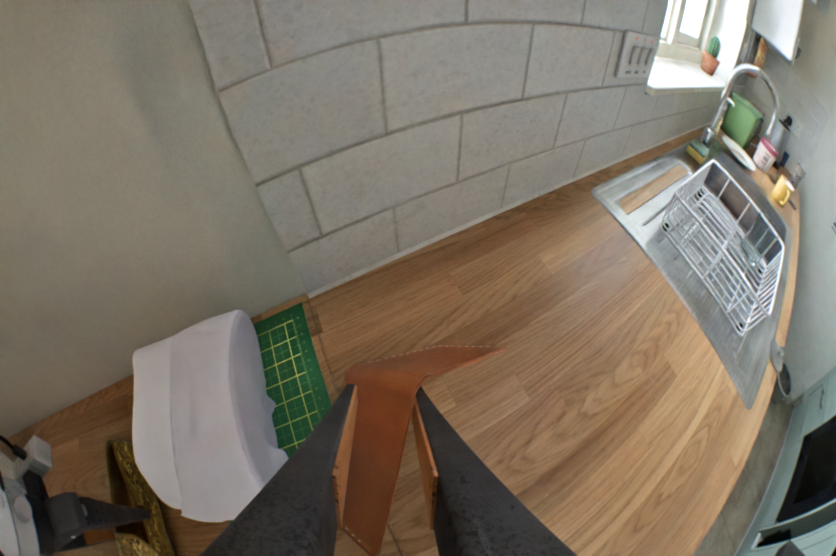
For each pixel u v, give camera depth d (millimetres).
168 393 193
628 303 397
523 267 445
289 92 238
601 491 260
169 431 178
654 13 322
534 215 505
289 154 280
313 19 203
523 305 409
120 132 176
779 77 551
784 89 548
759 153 636
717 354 322
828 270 480
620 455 280
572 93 391
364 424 125
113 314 281
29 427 240
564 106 404
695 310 370
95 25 104
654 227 486
